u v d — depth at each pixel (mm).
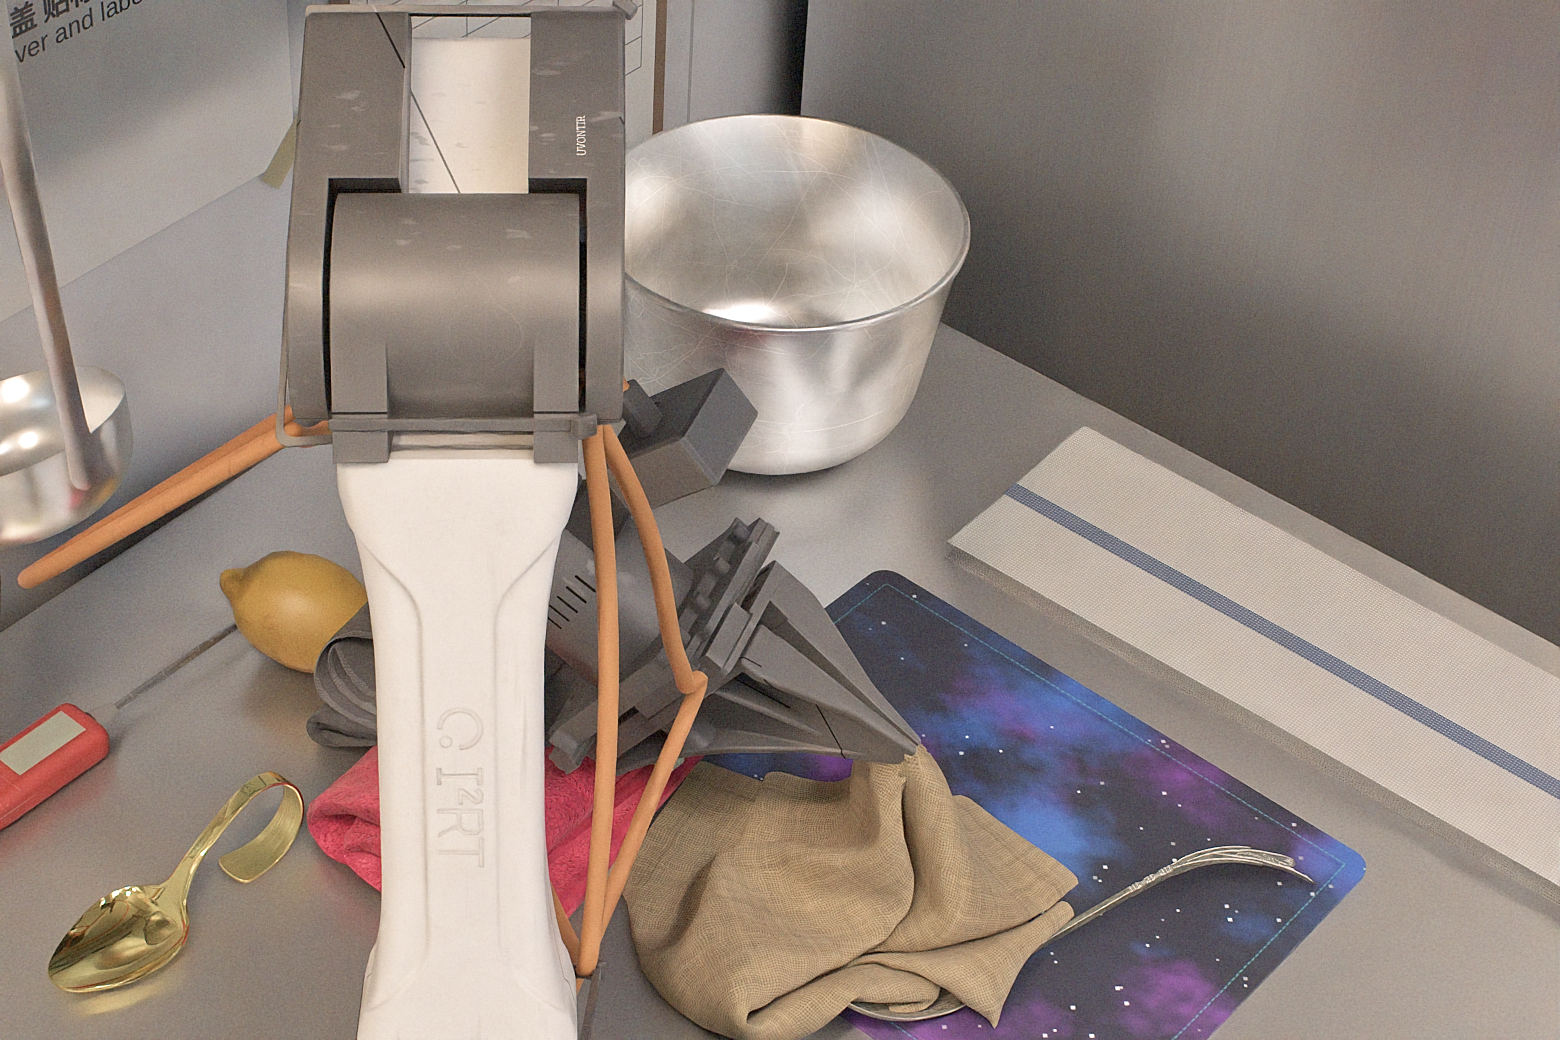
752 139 1300
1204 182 1316
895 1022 1032
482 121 785
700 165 1299
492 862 772
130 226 1142
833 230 1321
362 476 731
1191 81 1289
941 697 1166
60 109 1075
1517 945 1078
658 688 995
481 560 741
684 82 1431
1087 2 1306
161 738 1126
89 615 1179
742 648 988
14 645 1162
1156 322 1383
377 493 733
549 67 754
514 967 786
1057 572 1218
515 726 761
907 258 1297
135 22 1086
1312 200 1278
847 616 1201
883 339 1195
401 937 780
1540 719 1162
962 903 1030
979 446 1299
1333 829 1122
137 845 1080
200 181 1164
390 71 750
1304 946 1073
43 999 1018
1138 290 1380
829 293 1338
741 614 997
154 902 1050
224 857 1074
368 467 730
